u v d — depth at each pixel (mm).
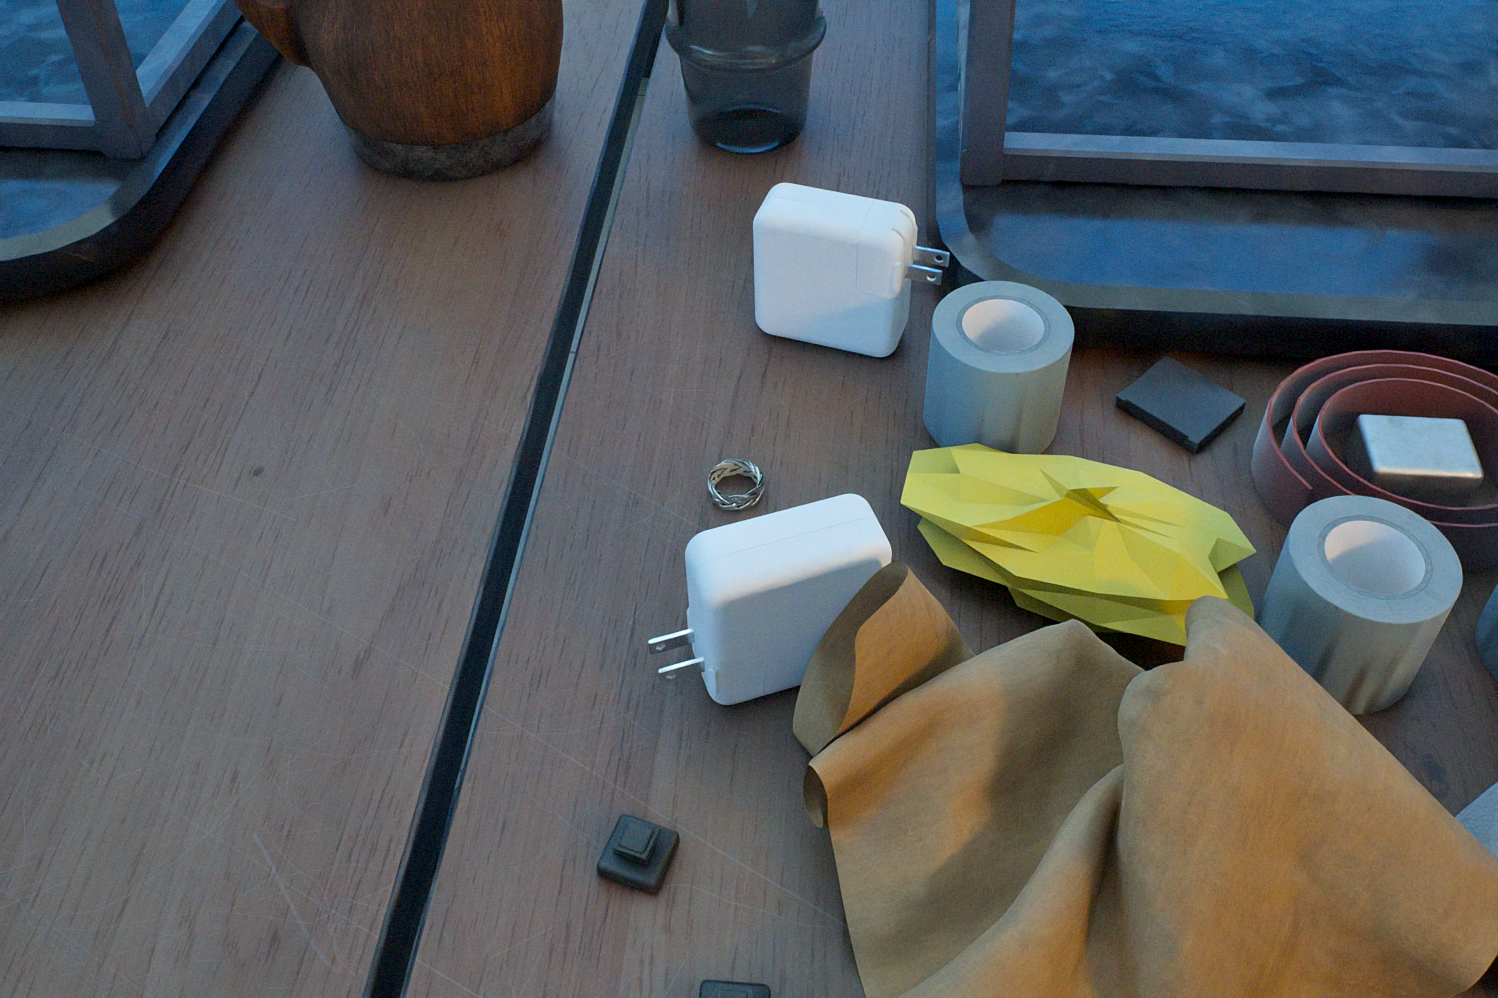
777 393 591
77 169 664
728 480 557
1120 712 399
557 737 474
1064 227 619
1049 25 743
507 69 671
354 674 495
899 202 686
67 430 583
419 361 613
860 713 416
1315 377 570
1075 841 400
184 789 463
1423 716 476
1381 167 619
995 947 377
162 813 456
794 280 587
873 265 568
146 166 667
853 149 718
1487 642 487
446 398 596
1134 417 578
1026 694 428
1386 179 623
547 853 444
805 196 578
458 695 496
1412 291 585
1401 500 512
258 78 761
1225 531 499
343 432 582
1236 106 686
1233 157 623
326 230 681
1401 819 389
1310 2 757
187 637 507
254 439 579
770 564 441
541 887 436
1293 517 529
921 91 756
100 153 673
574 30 820
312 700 488
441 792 481
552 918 429
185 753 473
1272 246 608
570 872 440
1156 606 479
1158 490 509
